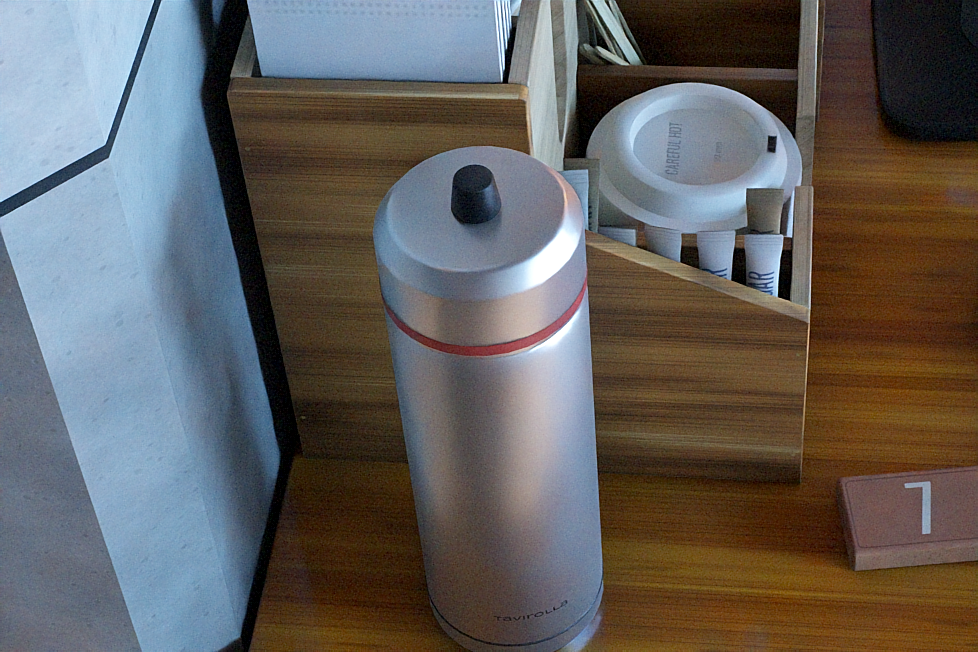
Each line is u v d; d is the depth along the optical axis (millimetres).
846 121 1107
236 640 925
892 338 1007
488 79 813
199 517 860
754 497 952
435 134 824
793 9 1025
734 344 893
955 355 998
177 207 802
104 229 736
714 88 969
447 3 788
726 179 941
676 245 867
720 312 879
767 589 919
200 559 876
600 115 1010
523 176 765
